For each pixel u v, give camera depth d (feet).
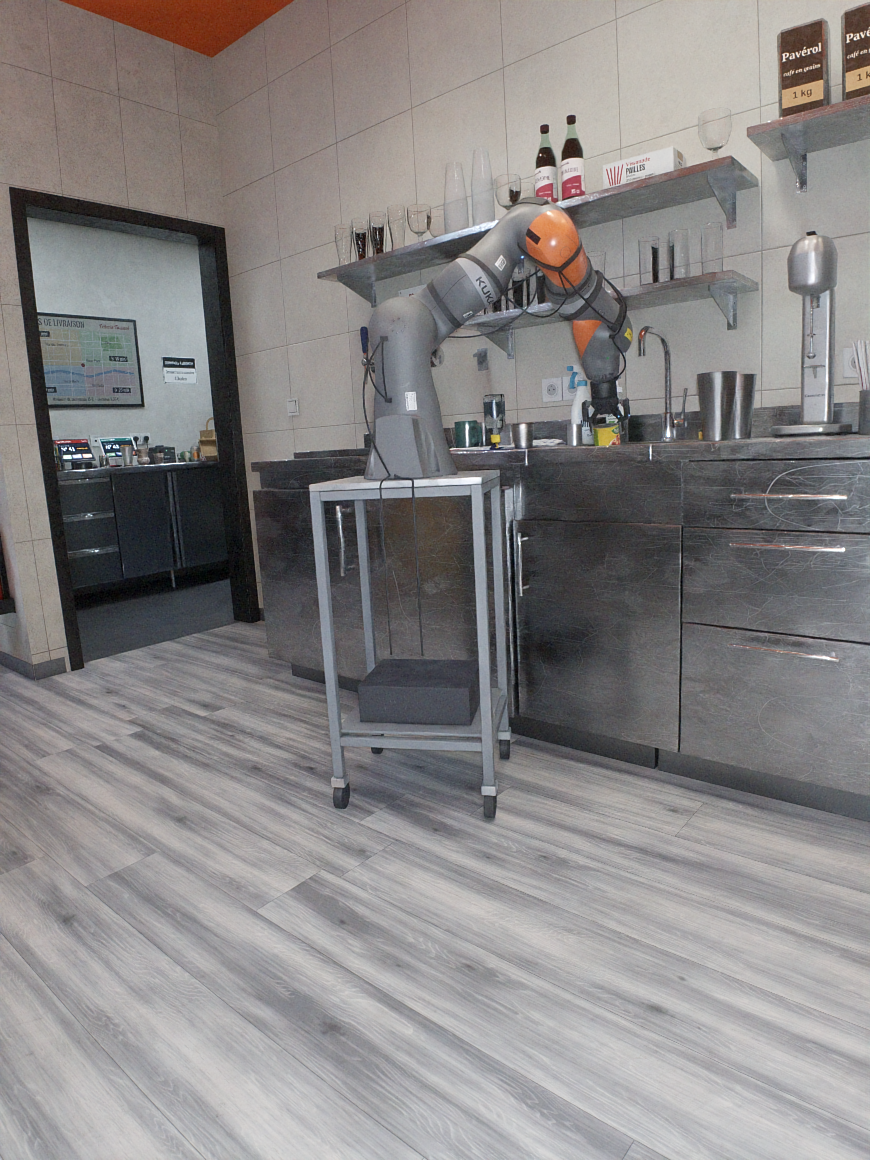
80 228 16.043
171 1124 3.179
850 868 4.808
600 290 5.996
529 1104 3.212
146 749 7.577
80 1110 3.257
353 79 9.663
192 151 11.425
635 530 5.944
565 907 4.639
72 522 14.629
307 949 4.369
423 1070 3.438
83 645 12.080
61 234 15.734
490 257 5.522
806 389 6.339
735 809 5.707
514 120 8.214
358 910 4.731
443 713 5.967
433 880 5.025
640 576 5.985
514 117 8.207
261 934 4.528
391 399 5.665
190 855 5.490
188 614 14.061
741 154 6.721
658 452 5.640
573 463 6.293
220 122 11.650
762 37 6.398
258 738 7.737
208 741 7.719
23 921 4.725
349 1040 3.647
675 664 5.911
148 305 17.481
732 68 6.619
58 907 4.875
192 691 9.407
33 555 10.077
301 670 9.705
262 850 5.521
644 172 6.765
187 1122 3.189
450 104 8.735
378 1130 3.120
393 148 9.427
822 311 6.140
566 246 5.382
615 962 4.104
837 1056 3.321
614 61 7.337
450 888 4.921
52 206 9.820
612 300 6.205
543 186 7.585
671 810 5.765
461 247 8.461
